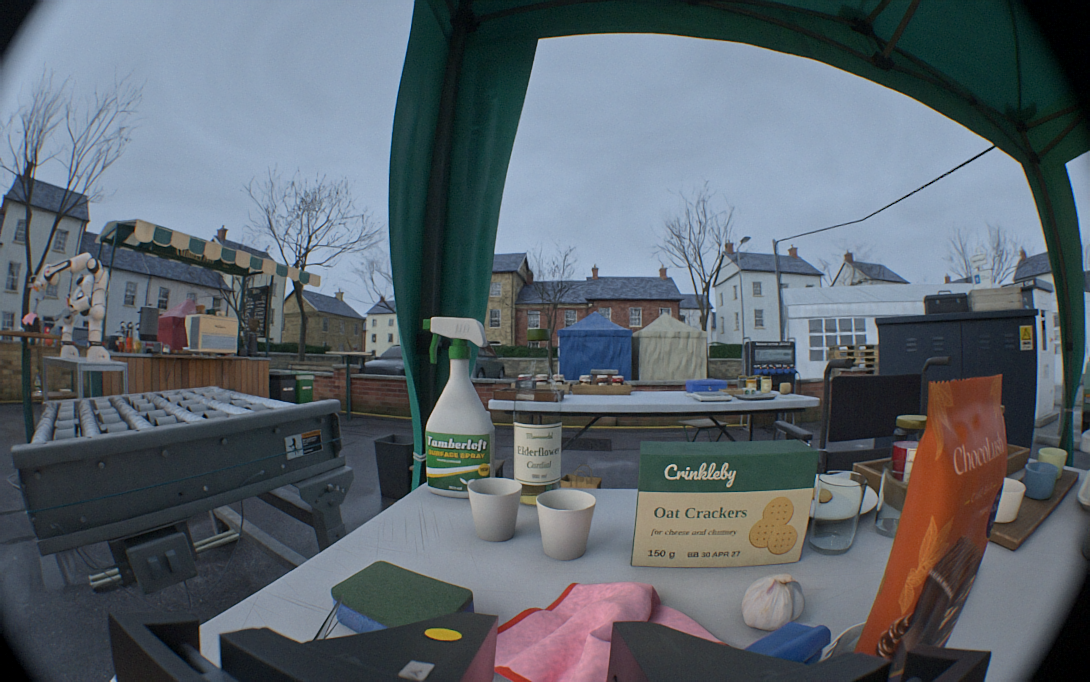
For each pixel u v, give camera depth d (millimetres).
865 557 225
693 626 189
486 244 846
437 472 510
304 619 194
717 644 66
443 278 851
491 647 86
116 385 1958
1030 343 795
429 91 795
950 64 483
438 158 814
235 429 641
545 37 849
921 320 1635
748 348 4427
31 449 174
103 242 2066
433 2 702
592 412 1831
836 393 897
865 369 4242
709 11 751
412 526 399
